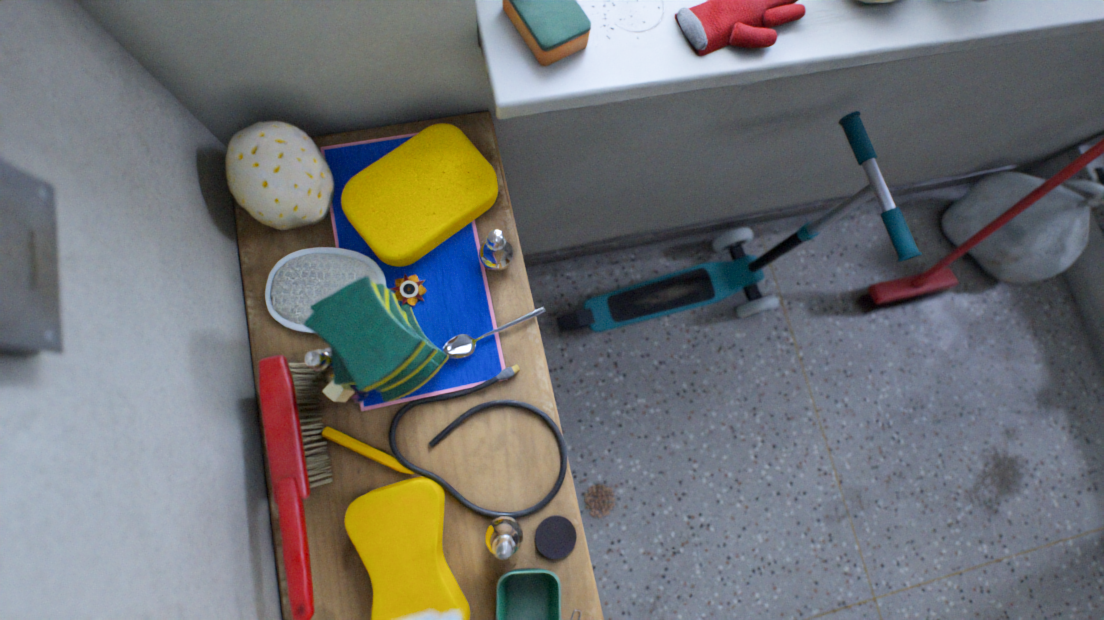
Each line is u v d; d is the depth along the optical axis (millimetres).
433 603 543
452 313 654
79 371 366
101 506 361
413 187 642
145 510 402
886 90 945
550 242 1372
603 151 930
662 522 1403
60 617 313
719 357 1513
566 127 821
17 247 311
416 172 647
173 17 477
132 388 415
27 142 361
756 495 1442
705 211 1411
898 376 1554
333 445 613
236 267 638
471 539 606
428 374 557
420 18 542
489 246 601
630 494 1410
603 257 1541
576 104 588
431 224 635
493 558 605
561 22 549
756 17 594
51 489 325
